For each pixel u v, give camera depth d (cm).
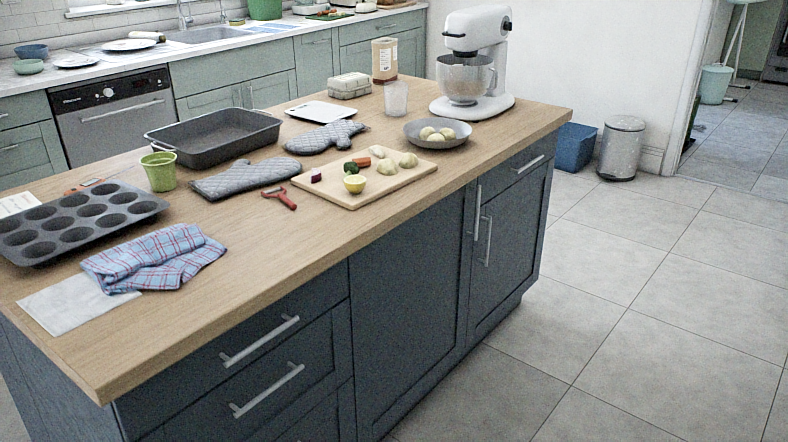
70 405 121.0
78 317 106.0
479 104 206.1
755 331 241.3
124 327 103.8
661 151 374.5
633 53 363.3
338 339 144.0
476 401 208.1
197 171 164.4
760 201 346.0
